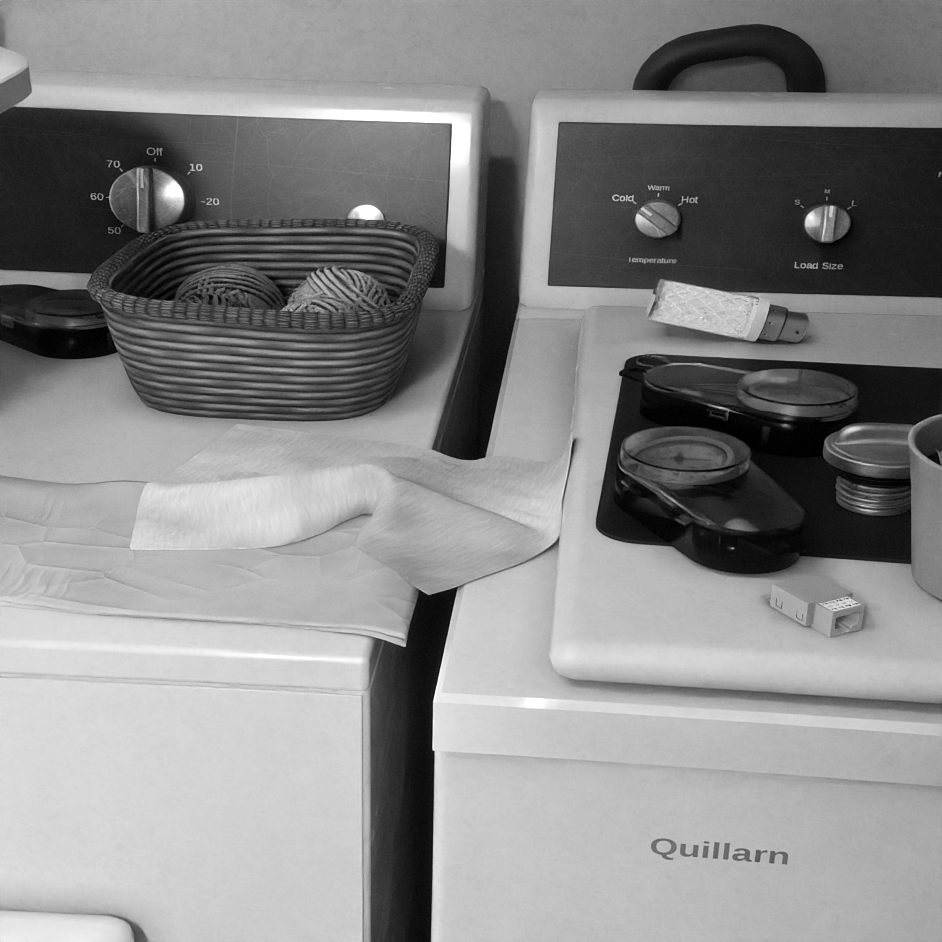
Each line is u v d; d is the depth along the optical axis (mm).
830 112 1141
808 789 702
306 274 1073
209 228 1103
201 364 952
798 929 743
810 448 868
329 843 777
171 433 959
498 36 1253
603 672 687
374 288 1050
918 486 708
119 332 959
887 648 688
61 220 1191
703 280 1172
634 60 1253
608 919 751
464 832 734
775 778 702
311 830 774
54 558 804
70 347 1070
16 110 1177
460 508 818
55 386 1029
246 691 735
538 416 990
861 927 738
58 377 1044
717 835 720
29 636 737
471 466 926
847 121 1141
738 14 1229
